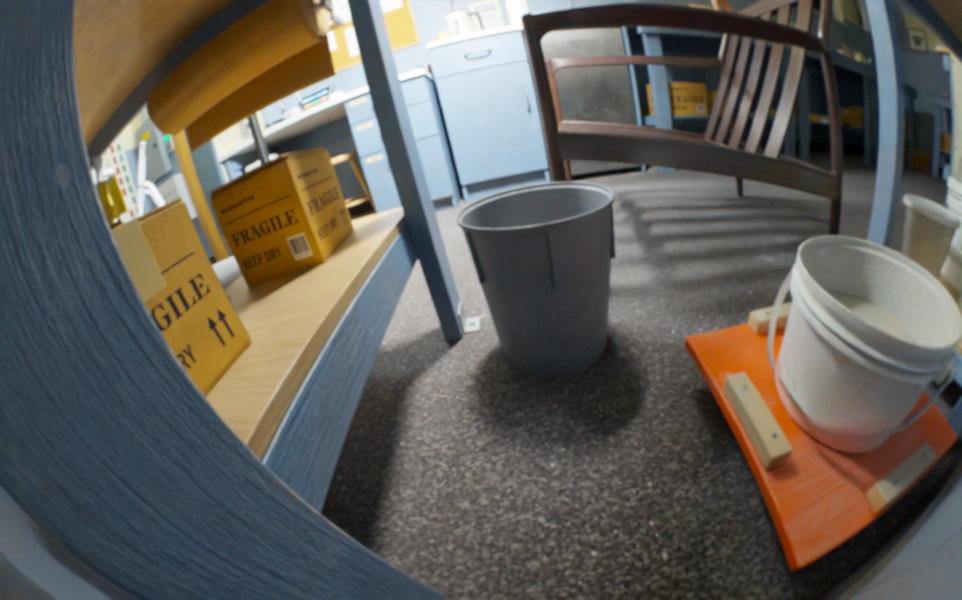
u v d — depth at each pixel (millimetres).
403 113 503
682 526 267
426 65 1689
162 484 65
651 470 343
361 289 354
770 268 629
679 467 332
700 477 310
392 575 190
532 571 272
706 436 355
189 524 69
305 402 216
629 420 419
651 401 435
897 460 127
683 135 1047
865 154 1346
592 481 355
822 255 266
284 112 1423
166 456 72
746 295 574
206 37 385
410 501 378
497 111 1525
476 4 1585
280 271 419
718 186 1256
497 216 588
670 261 769
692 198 1161
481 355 623
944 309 105
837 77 1411
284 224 387
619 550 269
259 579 87
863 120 1327
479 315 748
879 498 110
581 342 491
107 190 526
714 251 762
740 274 643
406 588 200
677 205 1117
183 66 361
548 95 568
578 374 523
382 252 436
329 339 272
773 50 506
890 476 113
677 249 816
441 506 366
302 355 229
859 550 121
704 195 1172
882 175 232
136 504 51
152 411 72
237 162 1547
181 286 187
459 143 1607
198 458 86
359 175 1753
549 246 393
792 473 199
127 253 137
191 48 389
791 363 252
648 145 573
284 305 320
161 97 377
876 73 914
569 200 563
